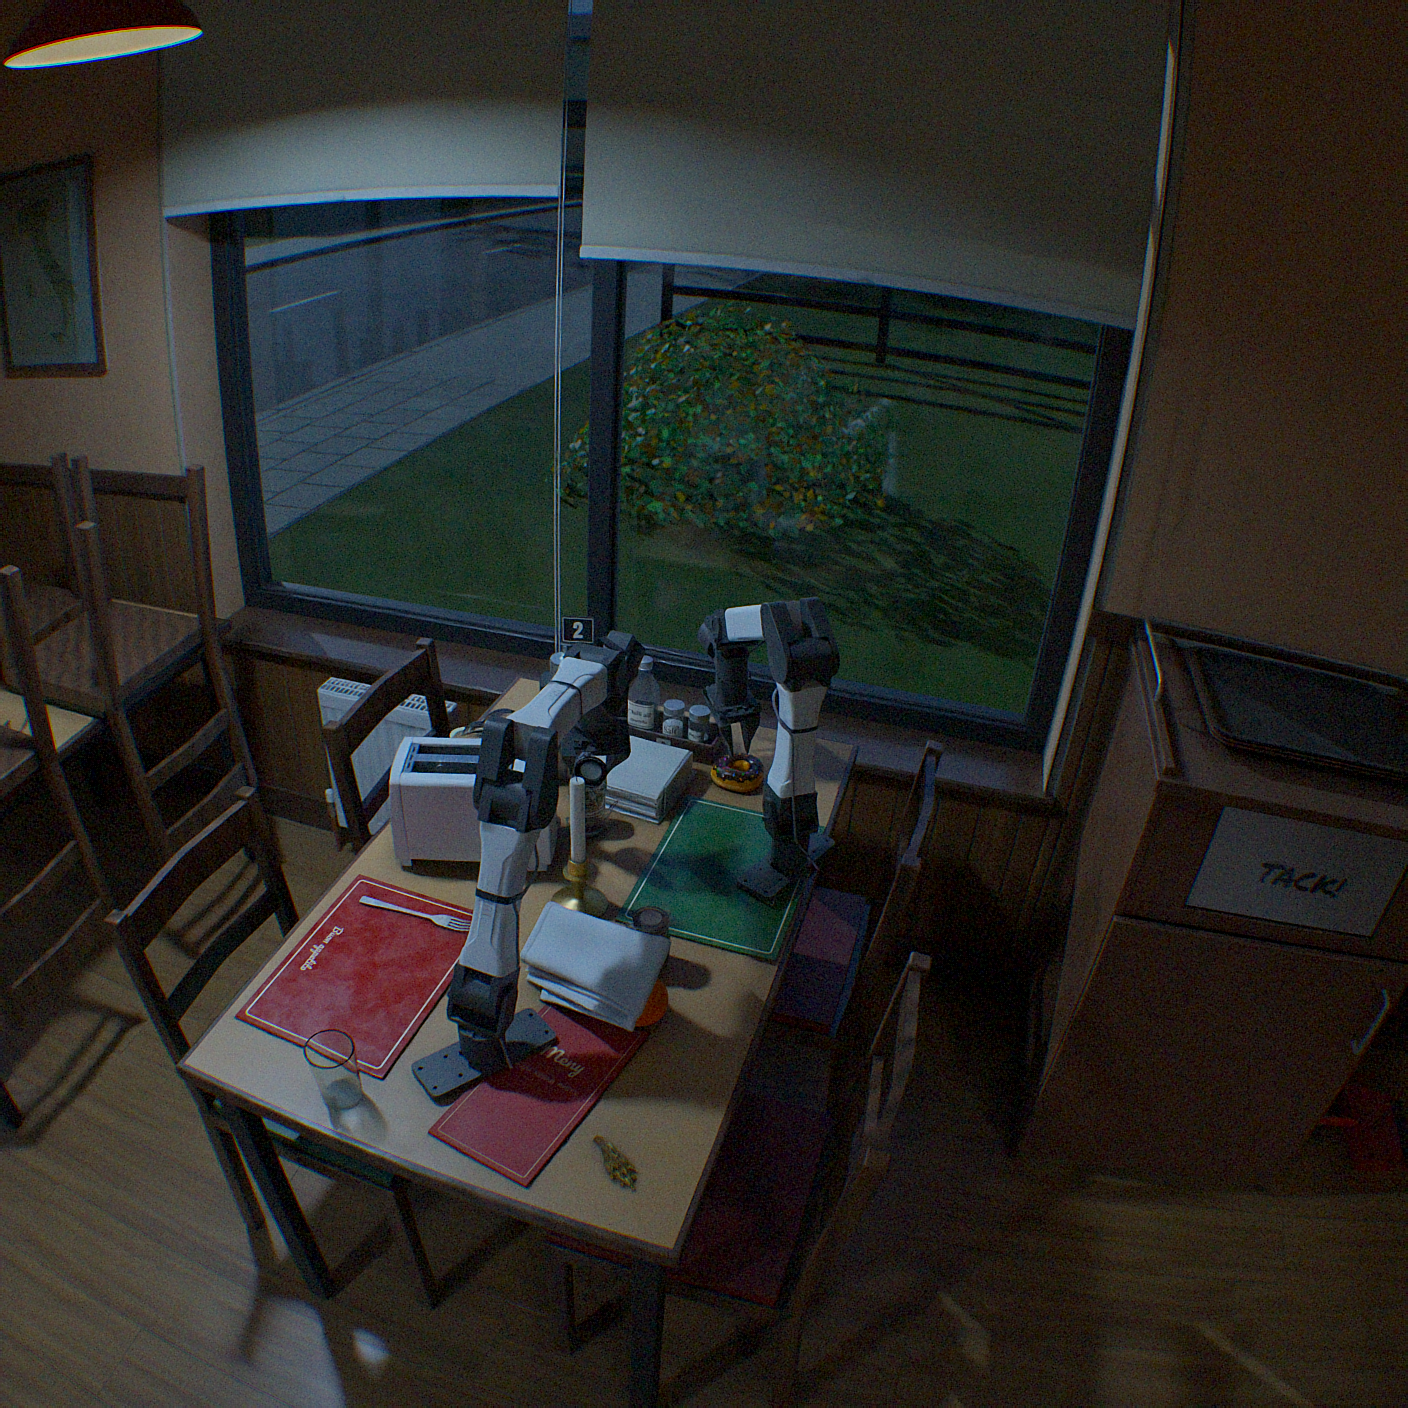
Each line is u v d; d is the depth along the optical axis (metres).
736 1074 1.364
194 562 2.177
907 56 1.526
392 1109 1.269
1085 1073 1.856
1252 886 1.579
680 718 2.069
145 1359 1.481
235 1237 1.765
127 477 2.488
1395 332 1.511
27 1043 2.094
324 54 1.769
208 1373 1.489
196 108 1.889
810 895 1.699
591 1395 1.569
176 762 2.199
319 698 2.528
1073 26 1.410
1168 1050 1.773
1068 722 2.126
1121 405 1.894
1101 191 1.550
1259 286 1.569
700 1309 1.743
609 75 1.678
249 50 1.793
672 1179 1.210
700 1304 1.752
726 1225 1.440
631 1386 1.449
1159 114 1.444
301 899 2.662
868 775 2.325
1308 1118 1.765
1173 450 1.777
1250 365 1.648
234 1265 1.708
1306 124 1.382
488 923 1.278
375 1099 1.280
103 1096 2.009
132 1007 2.255
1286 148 1.420
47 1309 1.515
